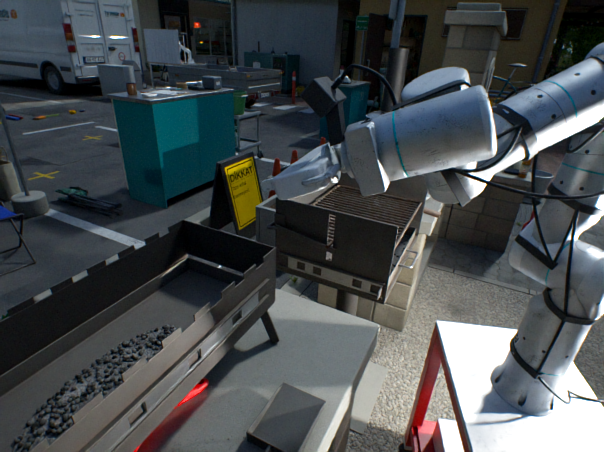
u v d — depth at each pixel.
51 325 0.664
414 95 0.545
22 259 2.586
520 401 0.896
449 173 0.588
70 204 3.420
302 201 1.363
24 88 10.000
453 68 0.556
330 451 0.998
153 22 12.084
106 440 0.483
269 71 7.577
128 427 0.515
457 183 0.602
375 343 0.971
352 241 1.113
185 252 0.946
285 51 11.099
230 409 0.730
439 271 2.699
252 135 6.243
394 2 3.746
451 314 2.267
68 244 2.796
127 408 0.508
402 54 1.772
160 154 3.222
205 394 0.758
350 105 5.780
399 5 3.850
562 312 0.763
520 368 0.875
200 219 3.068
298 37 10.755
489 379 0.969
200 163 3.712
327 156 0.550
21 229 2.533
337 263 1.171
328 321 0.975
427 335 2.091
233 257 0.878
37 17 8.446
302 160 0.593
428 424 1.355
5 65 9.663
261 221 2.644
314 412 0.721
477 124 0.451
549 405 0.877
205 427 0.694
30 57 9.062
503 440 0.817
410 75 10.960
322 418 0.722
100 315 0.747
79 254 2.679
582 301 0.737
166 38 8.539
